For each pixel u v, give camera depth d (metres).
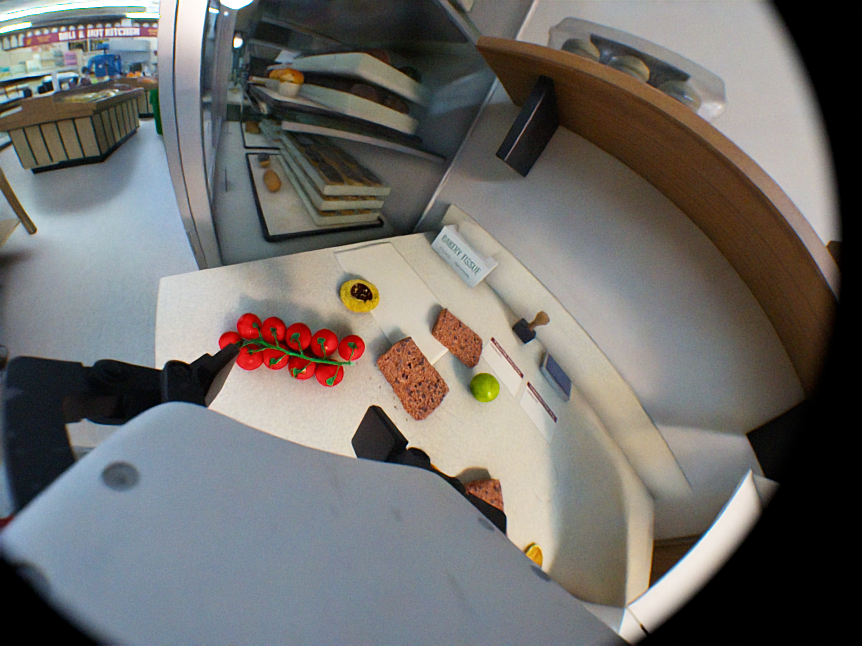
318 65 0.412
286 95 0.404
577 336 0.284
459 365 0.260
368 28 0.429
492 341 0.316
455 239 0.432
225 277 0.243
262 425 0.140
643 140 0.112
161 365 0.135
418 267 0.409
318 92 0.430
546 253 0.351
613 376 0.212
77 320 0.494
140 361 0.587
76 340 0.441
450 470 0.146
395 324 0.284
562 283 0.326
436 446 0.166
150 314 0.757
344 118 0.334
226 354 0.073
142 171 1.519
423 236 0.518
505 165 0.394
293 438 0.141
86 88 0.922
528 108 0.197
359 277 0.333
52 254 0.555
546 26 0.214
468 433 0.183
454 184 0.517
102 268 0.743
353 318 0.271
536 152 0.298
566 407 0.233
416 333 0.282
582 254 0.288
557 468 0.145
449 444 0.170
